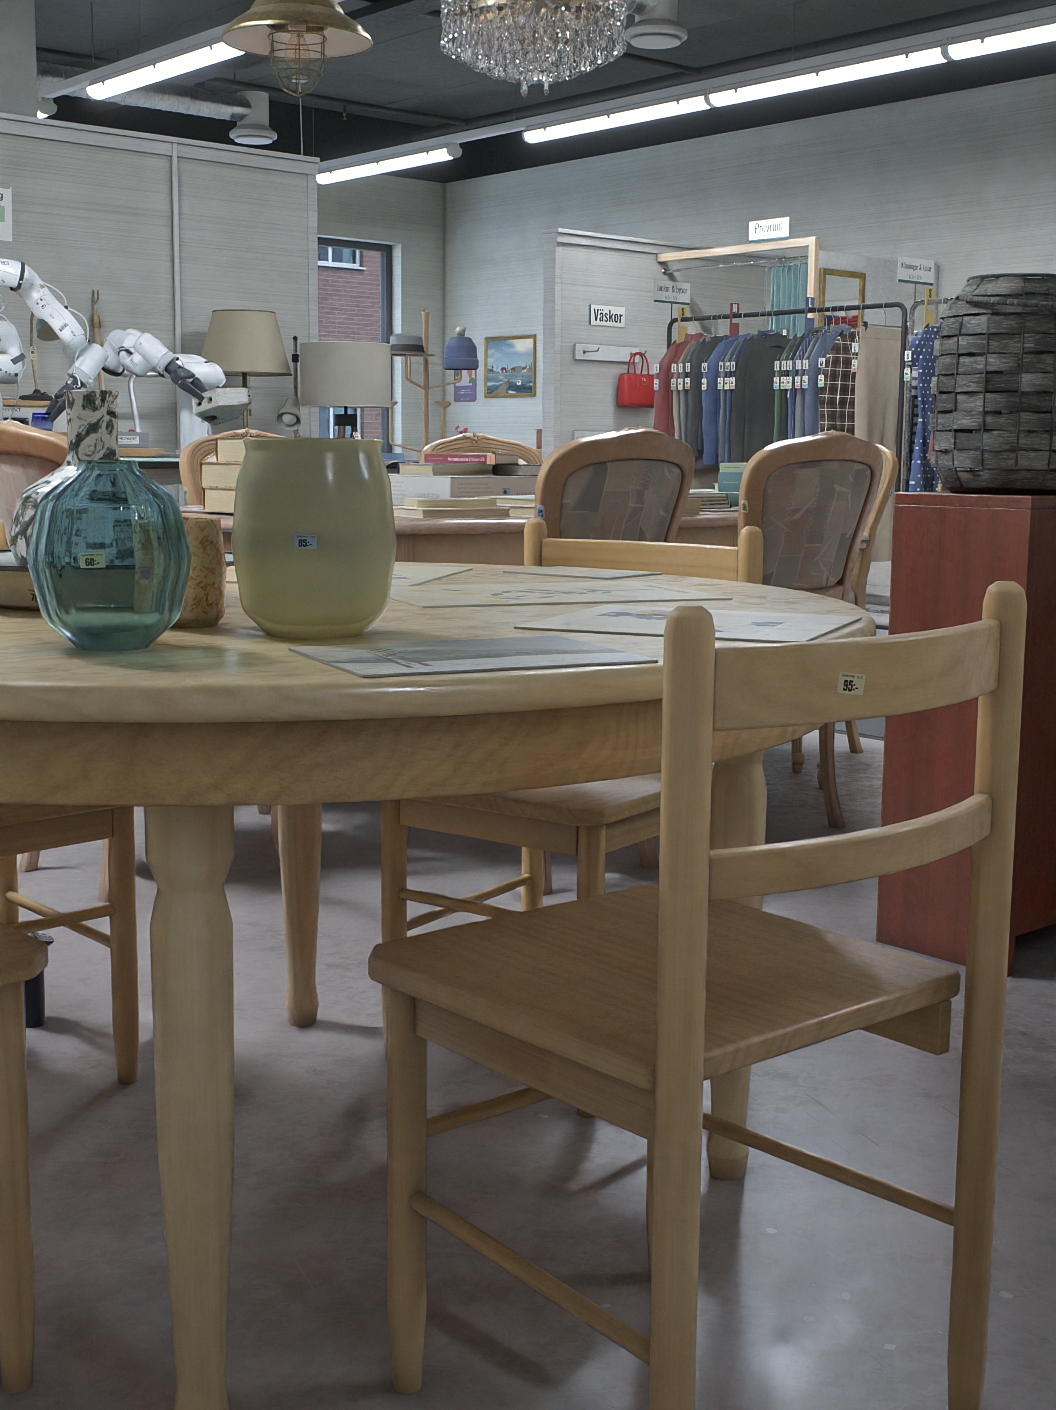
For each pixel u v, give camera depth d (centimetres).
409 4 885.4
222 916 145.0
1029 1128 229.6
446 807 240.8
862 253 1078.1
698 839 124.0
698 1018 126.2
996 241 1004.2
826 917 332.7
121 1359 169.6
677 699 122.5
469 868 369.0
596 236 1012.2
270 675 135.1
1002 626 147.1
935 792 303.4
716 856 126.5
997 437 288.5
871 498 399.4
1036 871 298.5
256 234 743.8
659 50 1101.5
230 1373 167.2
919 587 302.1
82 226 690.3
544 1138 224.9
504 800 229.8
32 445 324.7
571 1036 137.2
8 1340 162.3
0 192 665.8
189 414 582.9
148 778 134.5
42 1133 225.0
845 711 129.9
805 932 166.8
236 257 738.6
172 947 143.3
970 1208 155.2
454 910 262.3
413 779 138.5
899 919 312.0
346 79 1196.8
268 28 395.2
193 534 167.9
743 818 204.4
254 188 740.5
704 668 122.2
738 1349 172.5
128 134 695.8
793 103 1109.0
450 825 240.8
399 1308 162.2
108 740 134.0
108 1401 162.1
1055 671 295.0
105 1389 164.2
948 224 1028.1
